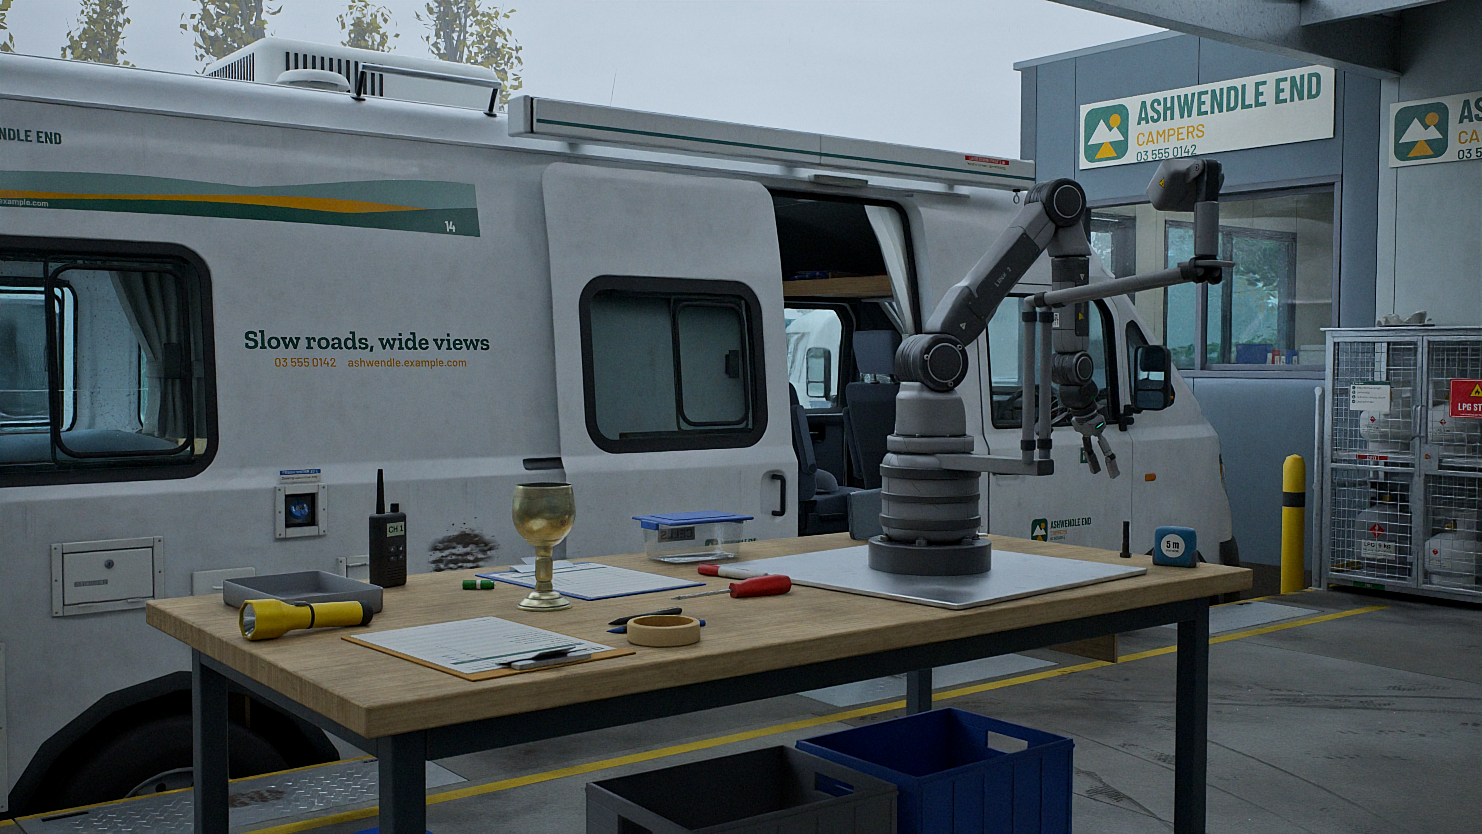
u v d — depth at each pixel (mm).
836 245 7575
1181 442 6710
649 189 4868
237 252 4066
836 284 6915
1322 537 7162
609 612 2009
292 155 4212
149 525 3853
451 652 1715
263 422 4078
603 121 4700
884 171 5487
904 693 4934
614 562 2498
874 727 2658
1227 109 8167
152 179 3950
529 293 4637
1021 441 2173
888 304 7869
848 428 6482
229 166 4090
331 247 4239
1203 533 6871
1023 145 9372
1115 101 8779
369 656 1710
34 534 3679
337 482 4176
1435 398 6995
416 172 4450
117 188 3889
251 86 4214
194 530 3927
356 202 4308
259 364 4081
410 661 1679
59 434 3752
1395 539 7031
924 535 2309
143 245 3915
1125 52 8726
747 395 5041
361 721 1478
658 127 4834
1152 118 8569
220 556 3973
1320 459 7157
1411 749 4246
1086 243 2436
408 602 2086
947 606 2040
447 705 1522
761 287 5106
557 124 4592
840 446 7921
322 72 4484
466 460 4458
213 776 2079
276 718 4401
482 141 4617
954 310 2346
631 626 1789
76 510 3739
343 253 4260
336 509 4174
